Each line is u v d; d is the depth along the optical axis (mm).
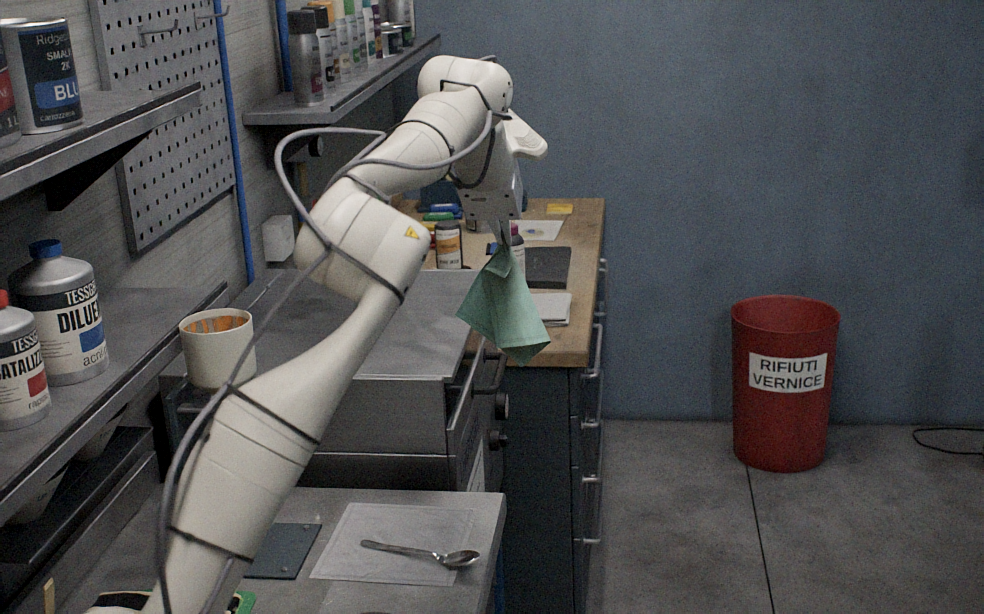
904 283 3665
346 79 2630
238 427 904
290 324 2015
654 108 3576
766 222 3656
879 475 3515
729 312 3780
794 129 3540
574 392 2428
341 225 938
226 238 2201
